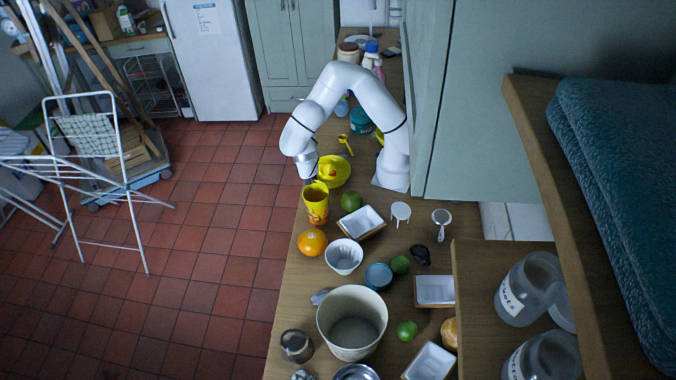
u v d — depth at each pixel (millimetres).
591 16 300
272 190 2491
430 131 454
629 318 173
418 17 556
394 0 2035
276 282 2024
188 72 2624
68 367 1653
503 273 545
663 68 325
